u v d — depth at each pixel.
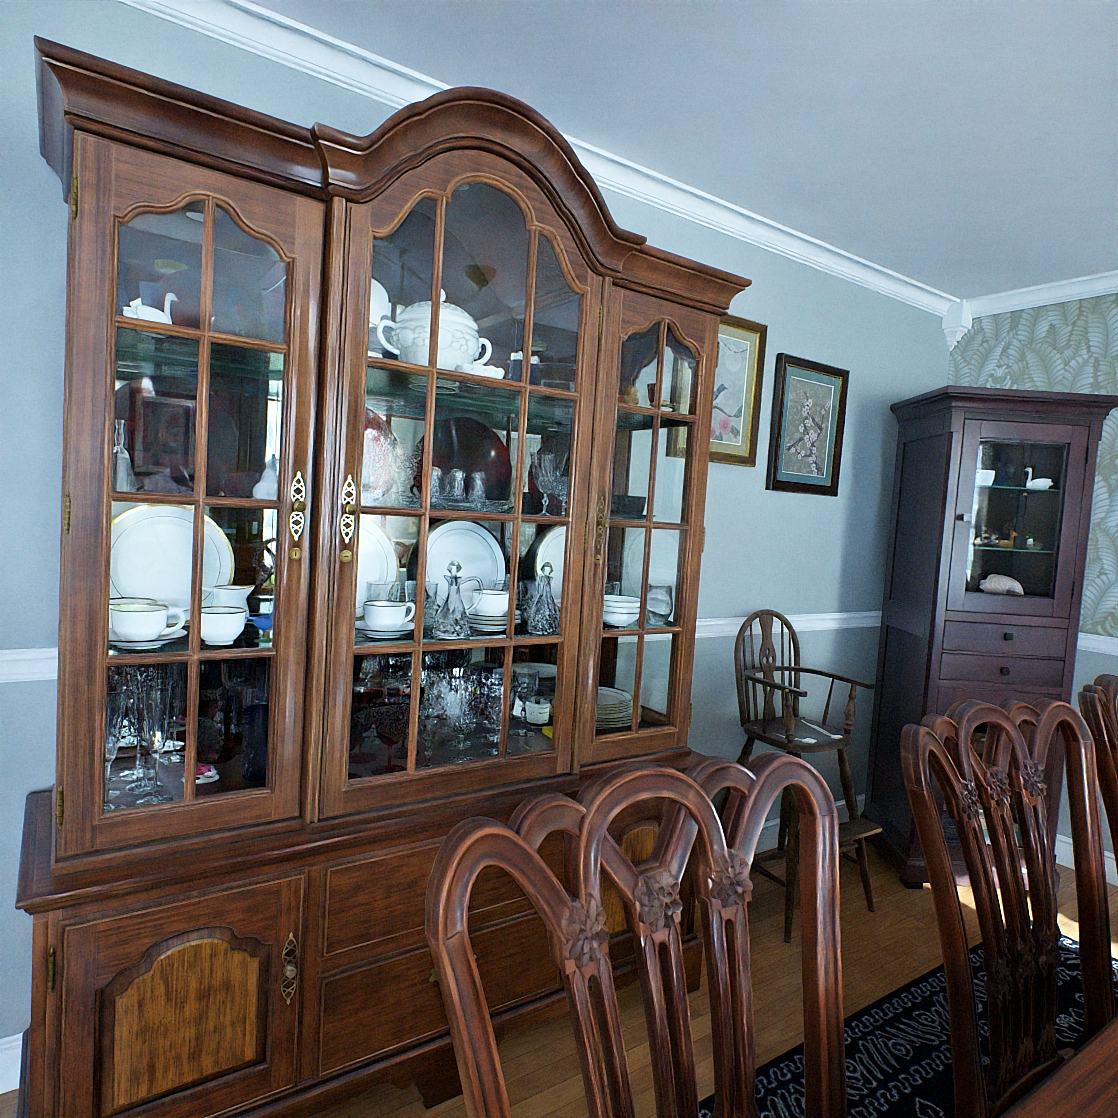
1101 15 1.428
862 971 2.122
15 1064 1.524
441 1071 1.553
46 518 1.485
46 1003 1.155
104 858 1.211
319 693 1.367
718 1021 0.765
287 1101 1.375
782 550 2.784
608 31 1.570
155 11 1.510
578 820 0.717
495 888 1.603
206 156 1.207
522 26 1.571
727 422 2.540
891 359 3.074
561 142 1.503
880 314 3.004
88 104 1.107
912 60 1.601
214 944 1.281
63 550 1.205
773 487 2.680
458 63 1.718
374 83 1.761
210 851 1.293
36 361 1.454
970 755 1.141
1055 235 2.468
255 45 1.611
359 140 1.272
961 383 3.278
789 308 2.689
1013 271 2.825
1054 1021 1.156
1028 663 2.581
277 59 1.647
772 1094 1.637
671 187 2.271
